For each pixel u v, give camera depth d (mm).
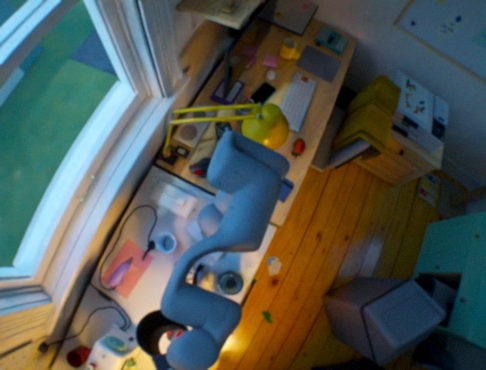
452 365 1402
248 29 936
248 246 481
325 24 1513
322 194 2007
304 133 1301
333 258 1892
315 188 2015
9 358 636
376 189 2040
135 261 1100
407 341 971
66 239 876
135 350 876
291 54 1370
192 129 1261
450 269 1457
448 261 1520
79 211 904
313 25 1501
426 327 987
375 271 1878
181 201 1120
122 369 763
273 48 1427
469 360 1393
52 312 803
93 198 919
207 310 431
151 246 1093
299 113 1309
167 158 1212
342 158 1371
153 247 1092
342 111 1676
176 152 1222
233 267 1118
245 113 1207
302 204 1980
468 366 1382
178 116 1296
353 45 1481
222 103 1309
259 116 762
